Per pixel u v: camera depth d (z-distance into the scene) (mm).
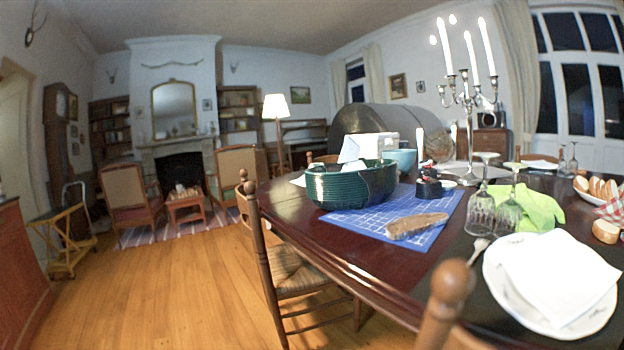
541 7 1124
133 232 2133
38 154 1005
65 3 765
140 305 935
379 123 2060
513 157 2273
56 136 1264
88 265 1209
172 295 1110
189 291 1181
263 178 4572
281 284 705
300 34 4058
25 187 837
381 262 324
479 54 2412
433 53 3145
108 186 1598
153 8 1993
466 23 2396
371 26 3747
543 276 139
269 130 5016
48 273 735
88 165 2446
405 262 310
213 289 1230
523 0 1253
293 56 5131
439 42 2969
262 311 1041
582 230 166
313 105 5675
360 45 4551
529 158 853
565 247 147
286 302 1117
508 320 125
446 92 3151
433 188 570
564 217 244
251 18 3128
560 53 1193
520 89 1870
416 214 457
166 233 2157
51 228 1116
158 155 3213
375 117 2098
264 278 644
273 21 3364
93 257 1374
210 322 920
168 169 3758
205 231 2247
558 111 1527
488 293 181
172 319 888
